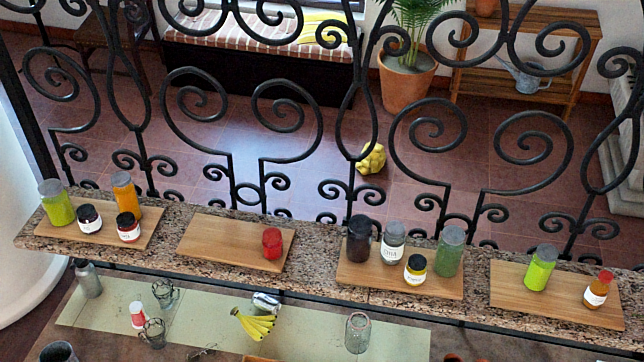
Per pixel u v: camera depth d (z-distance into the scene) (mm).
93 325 2532
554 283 2081
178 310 2587
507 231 3757
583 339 1979
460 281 2076
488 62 4612
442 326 2559
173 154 4196
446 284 2066
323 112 4567
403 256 2147
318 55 4305
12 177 2459
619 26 4264
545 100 4354
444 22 4455
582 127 4492
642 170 3488
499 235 3733
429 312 2036
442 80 4773
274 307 2534
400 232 2015
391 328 2545
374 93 4751
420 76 4221
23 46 5085
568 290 2063
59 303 2749
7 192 2438
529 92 4391
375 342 2496
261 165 2160
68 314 2568
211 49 4421
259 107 4594
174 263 2126
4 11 5119
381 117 4538
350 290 2058
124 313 2574
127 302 2612
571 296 2046
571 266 2155
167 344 2475
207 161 4153
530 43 4452
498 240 3704
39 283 2742
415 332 2534
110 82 2026
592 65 4489
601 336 1962
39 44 5115
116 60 4987
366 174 4072
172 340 2486
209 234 2201
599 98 4647
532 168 4169
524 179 4090
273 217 2288
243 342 2484
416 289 2048
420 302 2031
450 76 4750
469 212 3864
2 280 2569
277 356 2443
